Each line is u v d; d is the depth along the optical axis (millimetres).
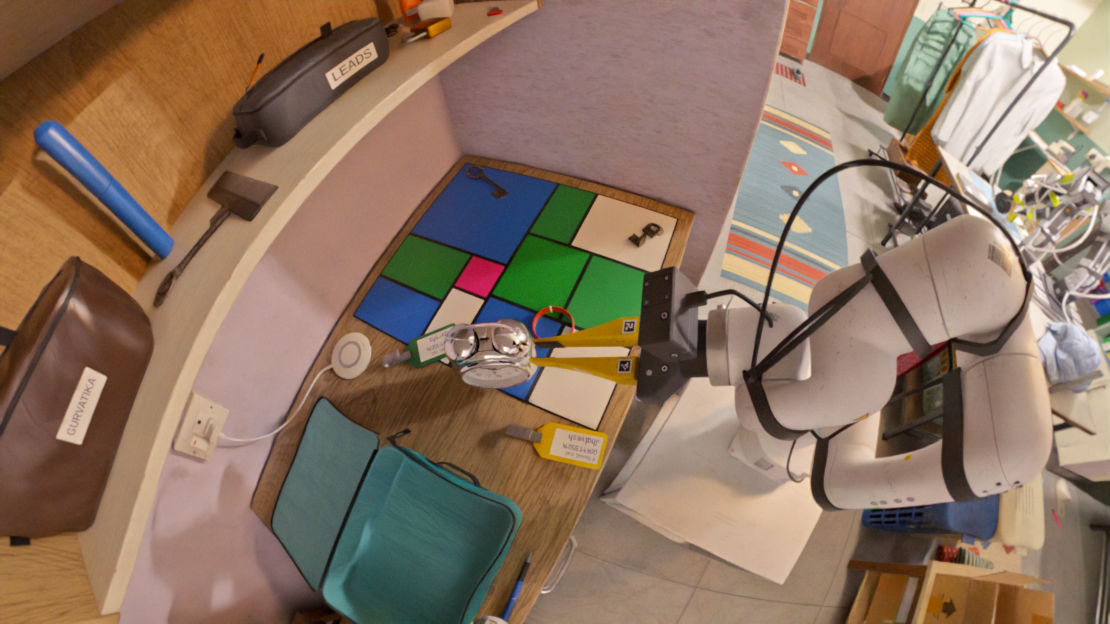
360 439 488
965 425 128
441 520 488
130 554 107
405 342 634
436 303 665
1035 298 472
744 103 469
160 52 158
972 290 115
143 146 193
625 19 433
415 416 572
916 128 1481
